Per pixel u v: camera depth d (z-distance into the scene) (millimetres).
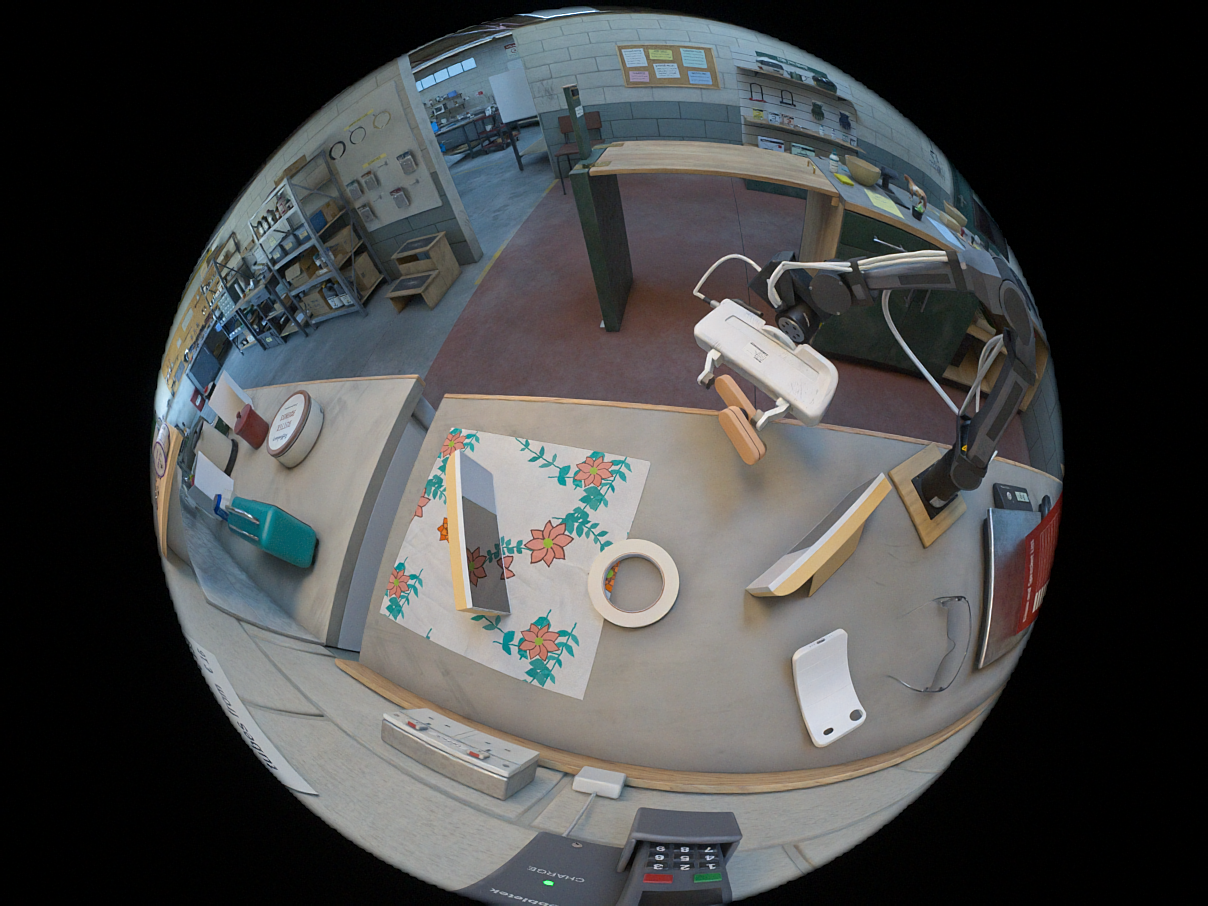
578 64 1866
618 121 2541
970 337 1196
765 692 400
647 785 319
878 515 475
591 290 2163
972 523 420
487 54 3477
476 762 248
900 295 1155
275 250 1814
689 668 434
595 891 80
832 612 430
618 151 1254
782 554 481
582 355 1917
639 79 2000
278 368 2687
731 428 448
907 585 416
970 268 179
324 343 2593
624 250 1872
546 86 2156
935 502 433
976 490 442
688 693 419
